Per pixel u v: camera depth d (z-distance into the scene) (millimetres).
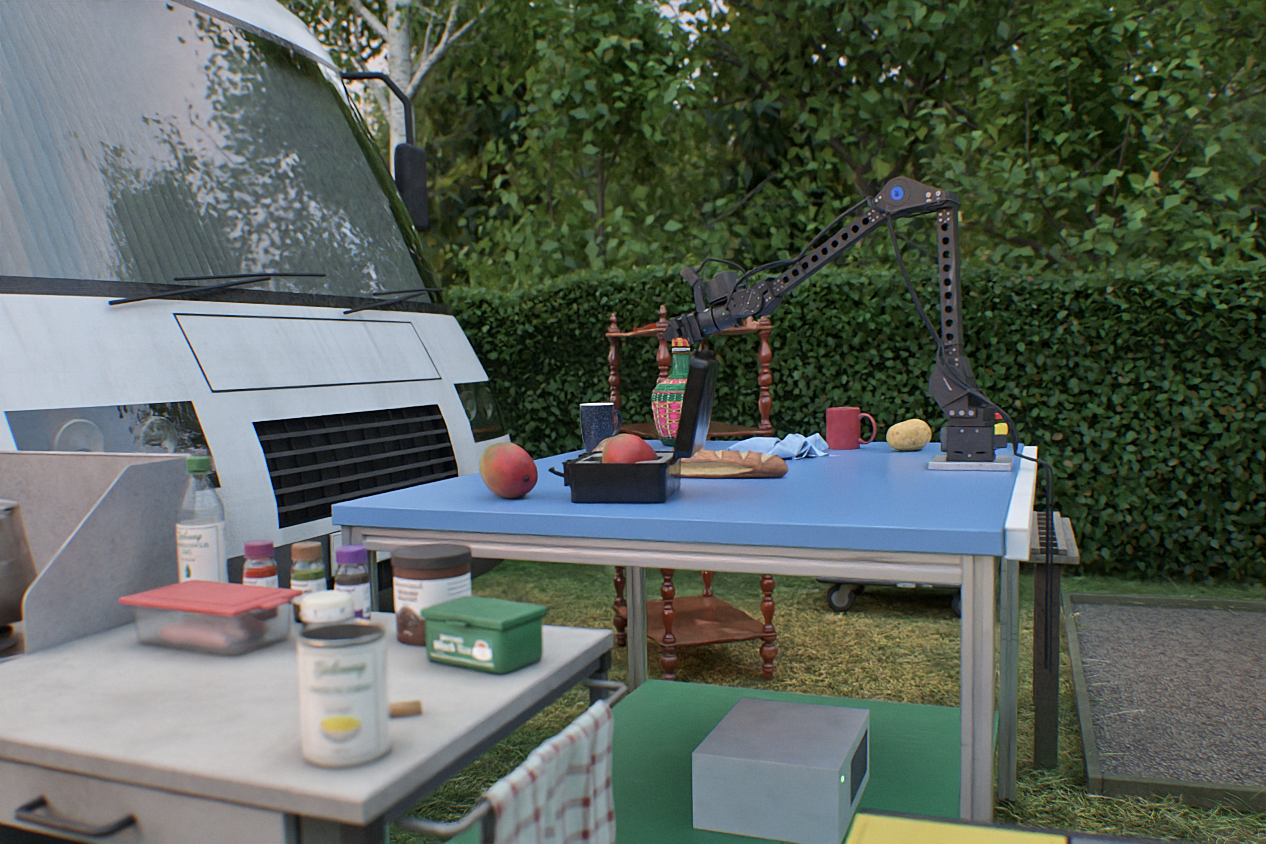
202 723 994
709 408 1798
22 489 1639
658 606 4107
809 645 4090
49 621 1267
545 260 9106
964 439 2044
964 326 4915
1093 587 4772
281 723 993
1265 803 2485
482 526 1638
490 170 17838
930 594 4903
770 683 3648
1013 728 2573
